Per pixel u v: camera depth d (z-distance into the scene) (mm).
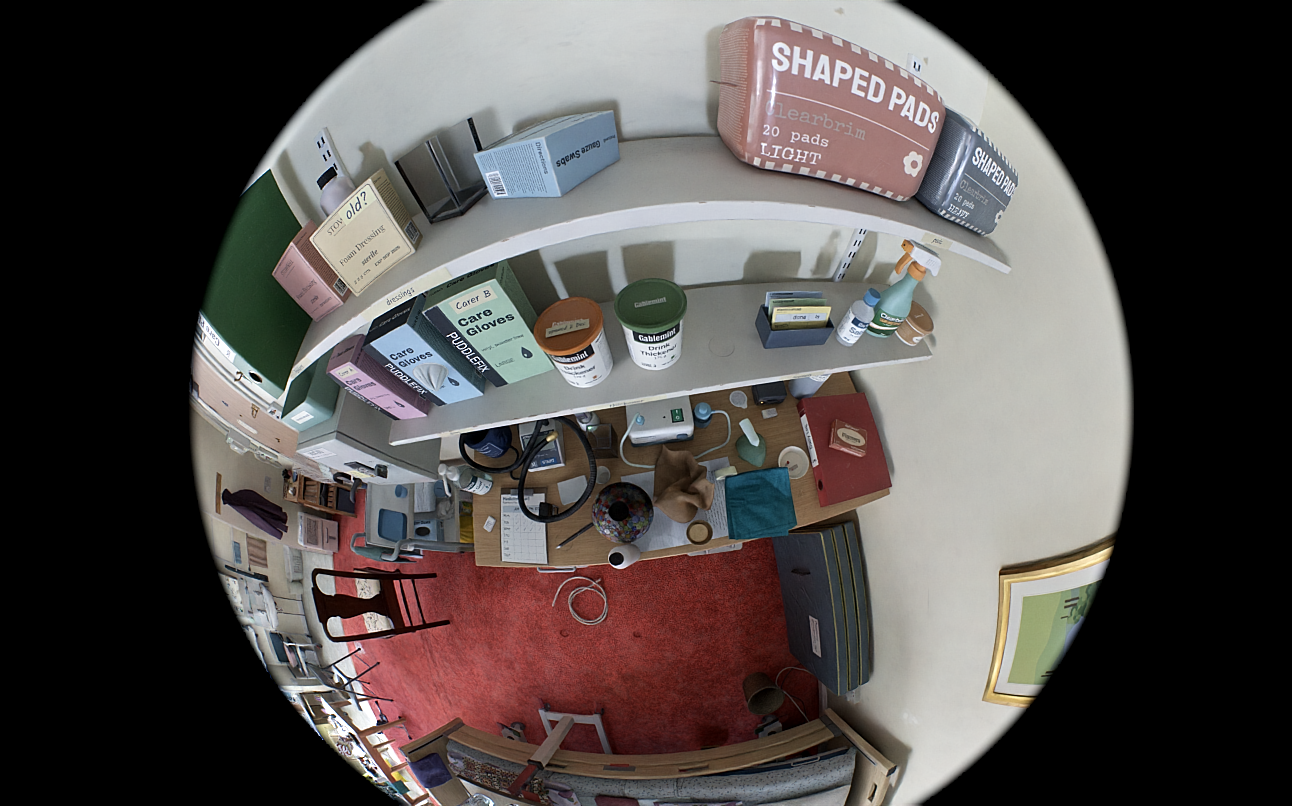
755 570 1385
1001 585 222
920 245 286
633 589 1380
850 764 304
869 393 800
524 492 758
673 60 162
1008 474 283
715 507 734
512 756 532
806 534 1012
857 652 672
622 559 548
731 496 738
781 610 1274
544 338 369
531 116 205
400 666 996
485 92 148
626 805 349
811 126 139
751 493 738
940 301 436
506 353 405
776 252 482
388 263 184
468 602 1322
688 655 1206
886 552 721
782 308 417
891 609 637
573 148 170
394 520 809
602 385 461
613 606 1342
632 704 1072
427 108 127
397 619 885
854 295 527
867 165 159
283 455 759
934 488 528
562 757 620
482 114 176
